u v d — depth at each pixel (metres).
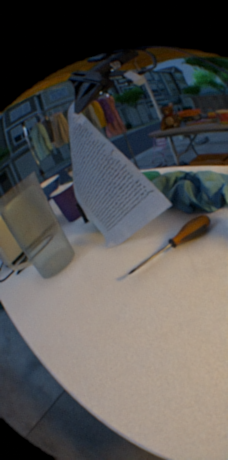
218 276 0.338
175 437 0.176
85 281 0.434
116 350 0.294
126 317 0.335
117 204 0.412
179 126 1.872
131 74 0.242
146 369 0.259
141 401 0.225
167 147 4.525
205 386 0.219
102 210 0.448
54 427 0.800
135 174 0.346
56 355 0.312
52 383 1.068
